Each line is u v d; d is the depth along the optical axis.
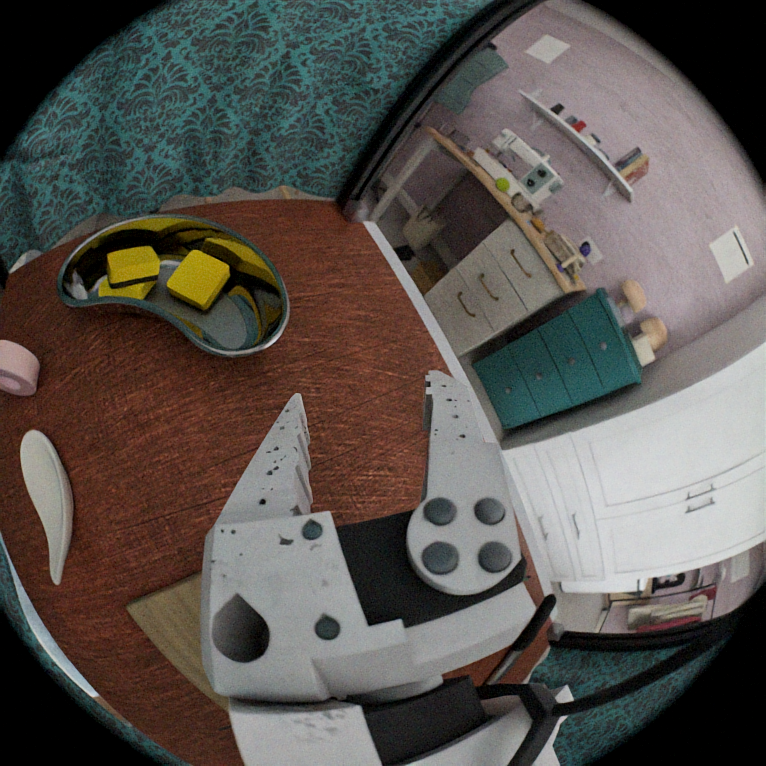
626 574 0.750
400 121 0.245
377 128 0.271
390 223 1.714
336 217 0.376
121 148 0.118
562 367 1.101
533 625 0.259
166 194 0.230
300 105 0.207
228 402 0.219
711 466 0.425
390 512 0.255
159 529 0.151
